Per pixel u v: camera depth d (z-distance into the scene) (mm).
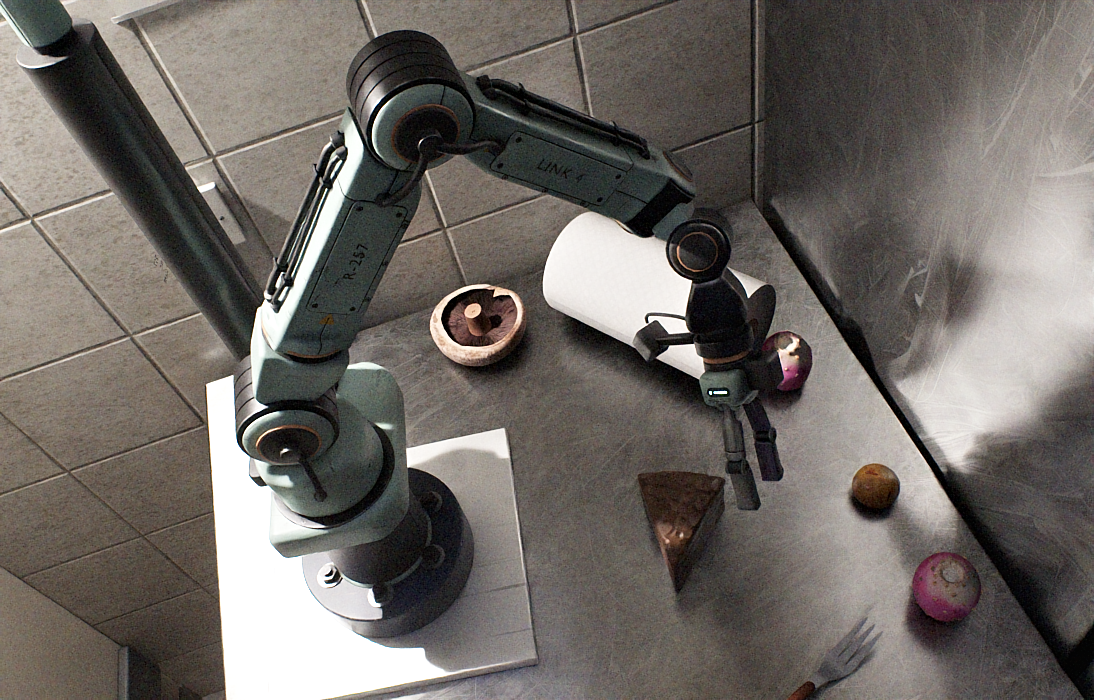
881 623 850
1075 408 676
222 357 1194
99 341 1119
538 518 983
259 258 1089
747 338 711
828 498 933
